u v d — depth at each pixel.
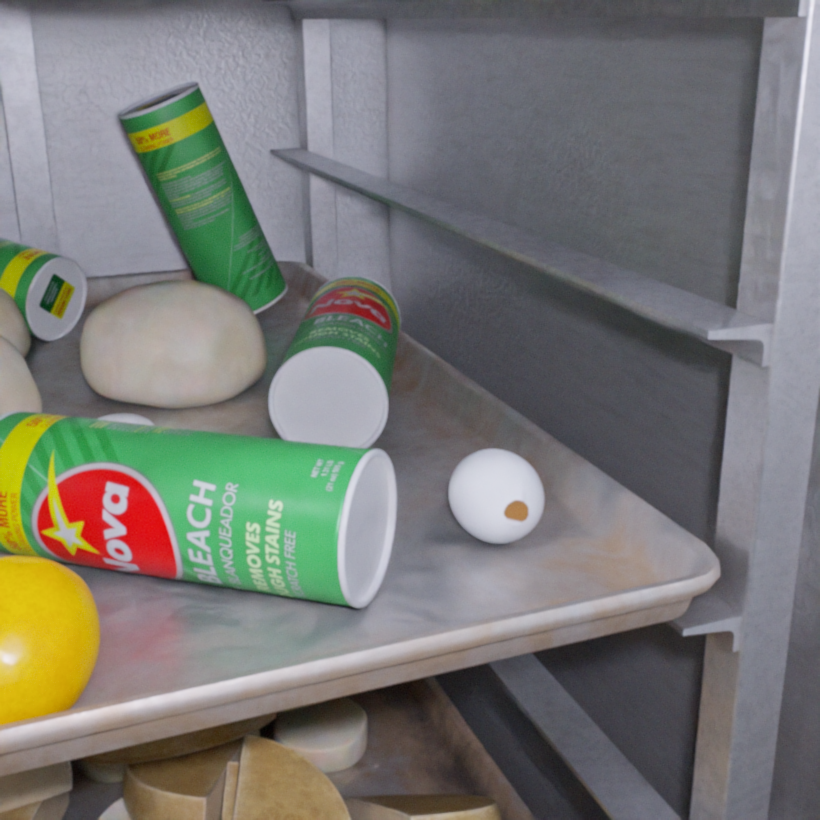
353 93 1.026
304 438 0.613
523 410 0.848
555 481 0.563
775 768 0.607
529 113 0.775
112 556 0.465
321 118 0.966
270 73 0.993
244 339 0.713
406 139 1.004
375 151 1.051
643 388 0.682
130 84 0.952
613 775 0.555
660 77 0.623
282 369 0.597
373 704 0.823
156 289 0.715
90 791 0.734
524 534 0.501
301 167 0.986
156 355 0.681
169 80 0.963
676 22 0.602
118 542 0.458
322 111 0.965
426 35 0.929
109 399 0.717
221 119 0.989
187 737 0.672
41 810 0.662
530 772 0.928
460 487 0.503
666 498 0.674
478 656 0.416
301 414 0.609
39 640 0.354
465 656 0.413
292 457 0.447
